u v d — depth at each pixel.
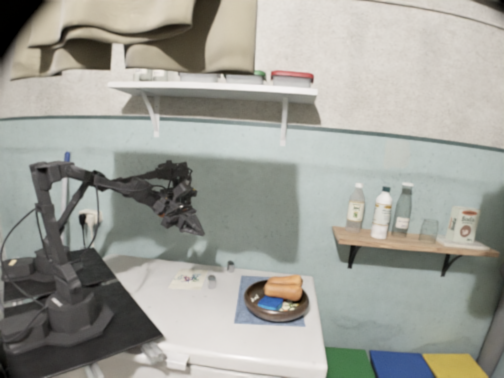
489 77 1.074
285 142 1.214
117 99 1.229
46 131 1.290
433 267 1.289
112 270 1.117
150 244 1.381
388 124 1.163
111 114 1.247
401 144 1.176
